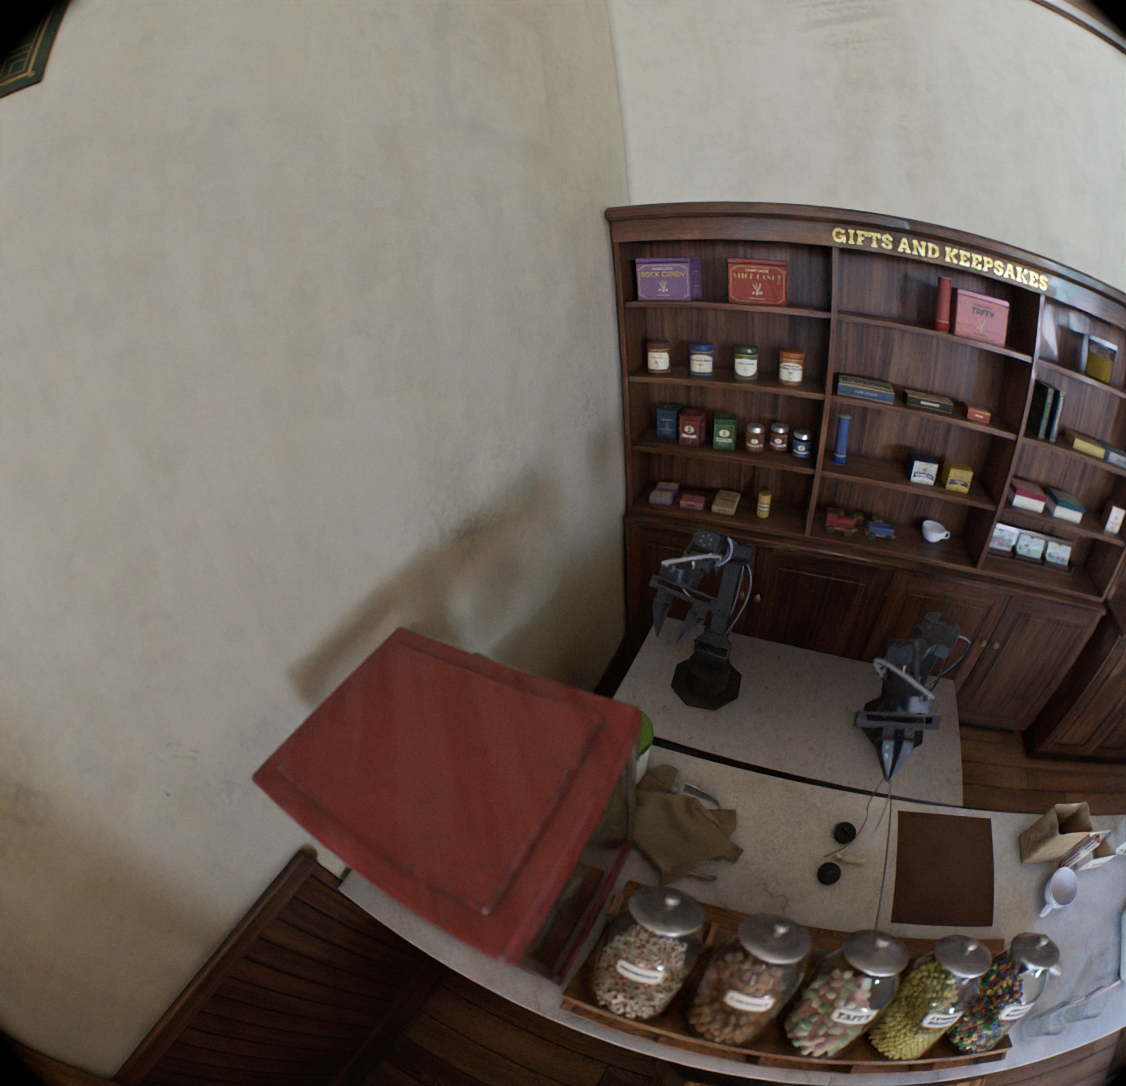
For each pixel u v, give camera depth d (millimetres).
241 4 181
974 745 1610
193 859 462
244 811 568
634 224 1306
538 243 1042
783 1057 354
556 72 869
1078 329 862
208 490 491
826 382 1334
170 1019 284
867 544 1570
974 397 1256
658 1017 466
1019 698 1434
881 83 778
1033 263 731
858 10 587
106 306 291
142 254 307
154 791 420
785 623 1859
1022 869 520
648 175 1390
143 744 413
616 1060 872
